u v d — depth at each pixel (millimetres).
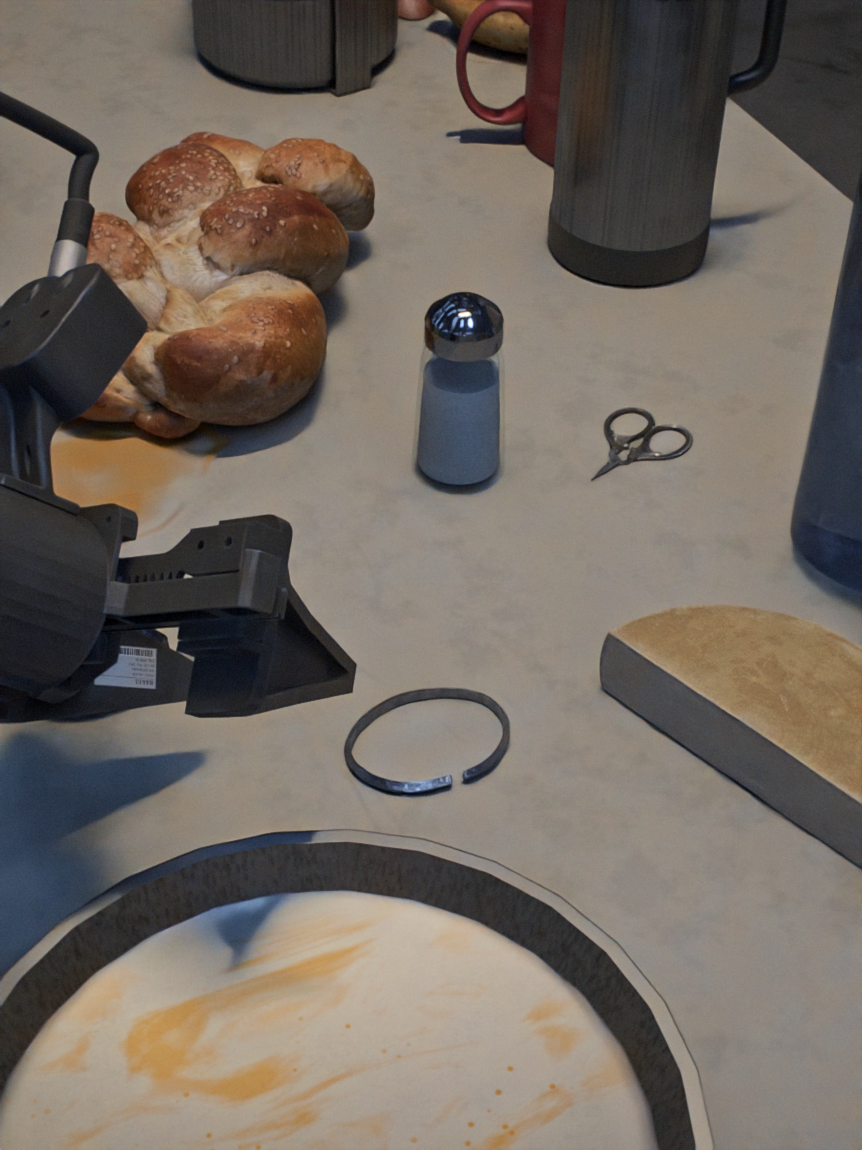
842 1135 570
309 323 829
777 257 961
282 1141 562
